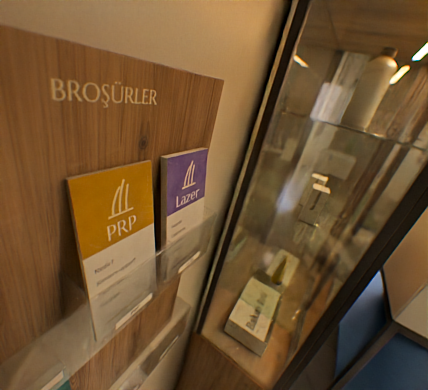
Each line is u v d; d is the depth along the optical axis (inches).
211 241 27.09
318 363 60.86
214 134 17.02
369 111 20.94
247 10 14.08
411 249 40.25
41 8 6.15
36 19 6.16
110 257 10.26
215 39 12.68
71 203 8.24
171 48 10.38
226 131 18.48
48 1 6.21
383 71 19.52
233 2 12.67
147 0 8.52
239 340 36.07
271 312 38.40
